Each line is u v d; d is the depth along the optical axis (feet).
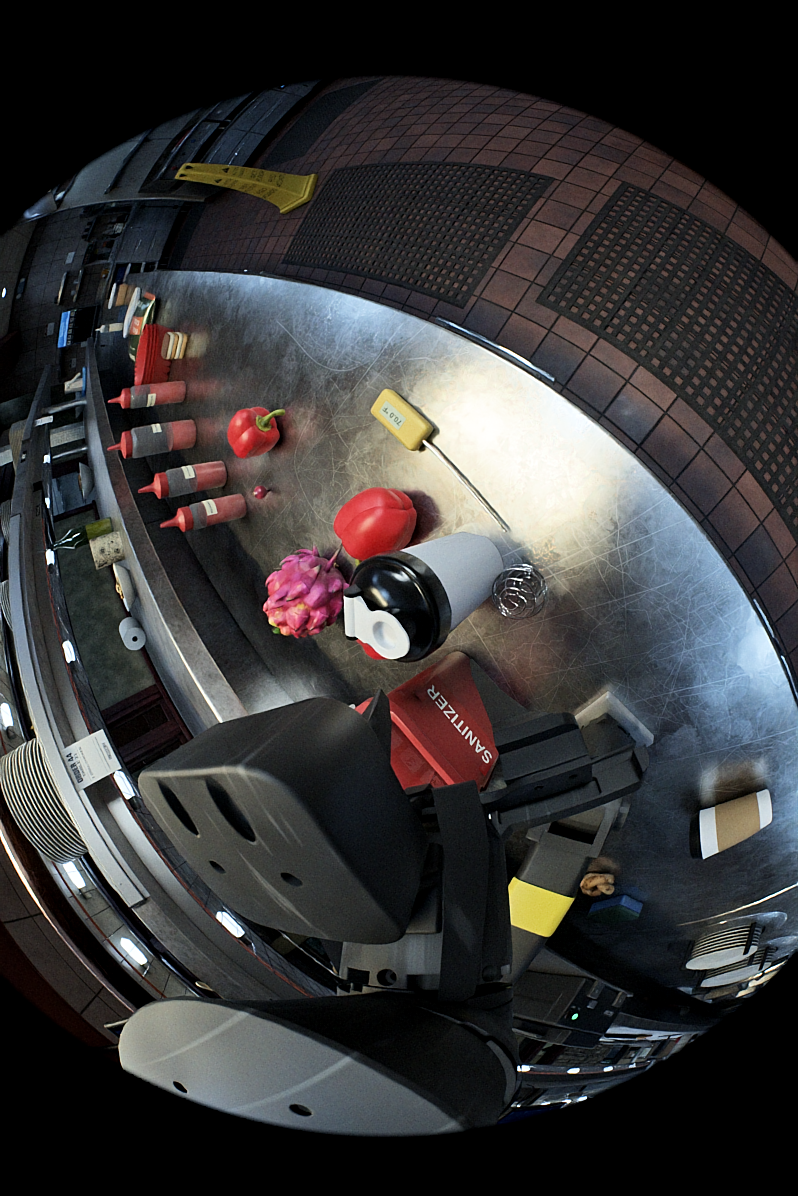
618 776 0.288
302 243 3.626
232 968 0.934
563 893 0.509
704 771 0.708
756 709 0.549
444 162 1.466
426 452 1.059
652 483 0.647
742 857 0.535
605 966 1.298
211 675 1.483
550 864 0.575
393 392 1.000
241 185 1.979
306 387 1.278
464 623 1.222
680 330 1.577
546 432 0.786
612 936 1.169
